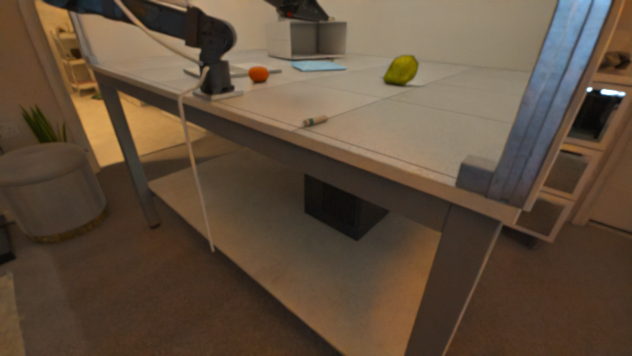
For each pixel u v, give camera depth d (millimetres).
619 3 166
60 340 920
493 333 965
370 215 1026
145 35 1163
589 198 1418
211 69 549
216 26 518
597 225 1489
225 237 1028
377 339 704
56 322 975
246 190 1313
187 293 1091
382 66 1035
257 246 990
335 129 422
